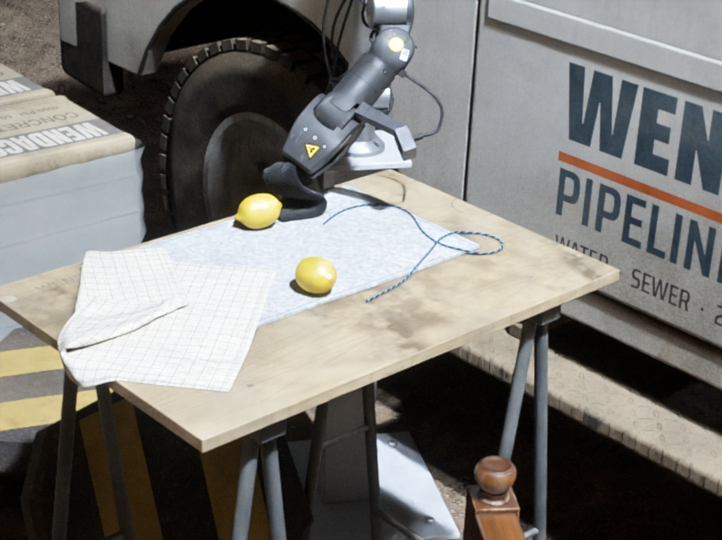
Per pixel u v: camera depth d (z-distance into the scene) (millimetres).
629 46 2562
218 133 3566
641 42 2541
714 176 2509
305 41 3367
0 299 2180
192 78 3567
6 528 2776
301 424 3443
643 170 2618
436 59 2934
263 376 2010
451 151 2970
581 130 2698
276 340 2102
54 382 2966
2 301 2175
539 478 2489
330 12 3130
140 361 2031
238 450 2702
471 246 2401
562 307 2864
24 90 3605
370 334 2129
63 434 2328
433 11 2905
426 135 2408
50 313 2147
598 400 2790
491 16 2781
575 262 2372
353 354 2075
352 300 2222
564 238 2799
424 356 2100
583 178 2726
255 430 1921
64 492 2363
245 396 1962
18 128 3376
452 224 2486
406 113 3038
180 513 2640
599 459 3361
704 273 2577
